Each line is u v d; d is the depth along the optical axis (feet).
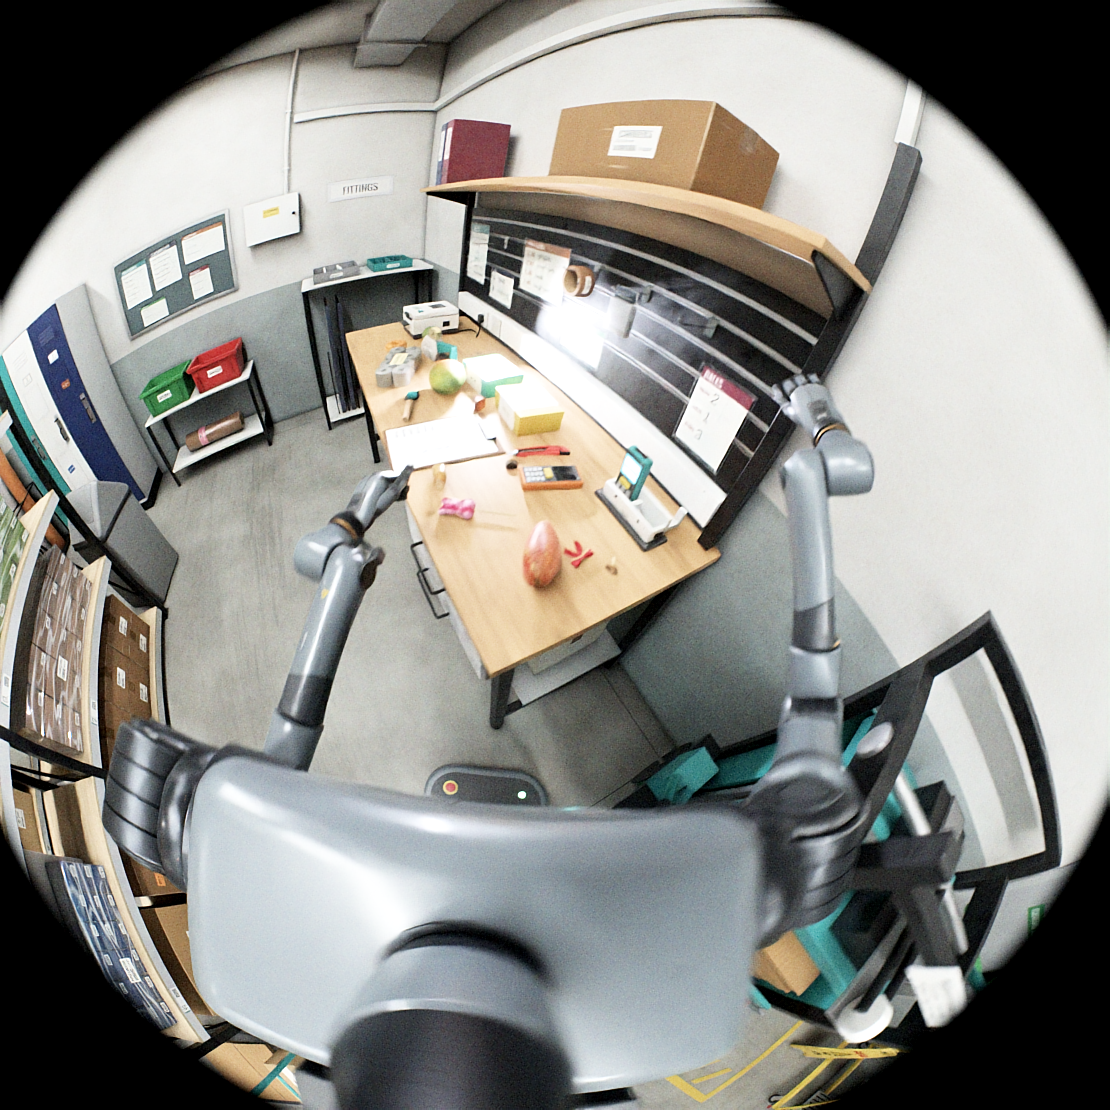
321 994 0.174
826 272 0.974
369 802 0.413
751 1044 1.505
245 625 4.729
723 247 1.823
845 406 1.698
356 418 8.097
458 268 5.352
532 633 2.394
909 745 1.039
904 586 1.683
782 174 1.090
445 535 2.737
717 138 0.831
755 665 3.154
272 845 0.294
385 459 7.338
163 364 4.377
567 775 4.453
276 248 4.351
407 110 2.978
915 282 0.883
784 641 2.773
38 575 1.379
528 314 3.996
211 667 4.172
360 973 0.216
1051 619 0.652
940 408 1.126
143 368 4.007
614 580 2.738
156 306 3.271
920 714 1.140
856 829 0.433
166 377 4.580
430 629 5.372
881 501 1.701
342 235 5.020
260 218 3.403
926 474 1.356
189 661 4.089
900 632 1.763
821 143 0.704
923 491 1.408
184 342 4.445
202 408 5.936
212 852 0.251
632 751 4.753
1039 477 0.640
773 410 2.065
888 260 0.946
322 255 5.154
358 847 0.332
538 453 3.425
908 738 1.061
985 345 0.690
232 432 6.479
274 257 4.492
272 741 1.184
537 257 3.345
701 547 3.088
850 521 1.957
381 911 0.283
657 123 0.914
